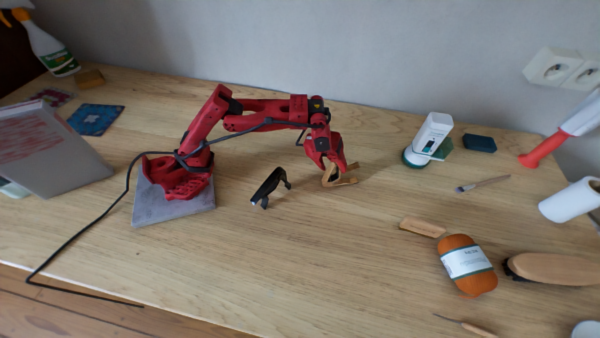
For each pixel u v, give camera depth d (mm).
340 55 629
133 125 630
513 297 402
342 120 671
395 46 581
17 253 419
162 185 462
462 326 373
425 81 634
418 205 508
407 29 547
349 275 415
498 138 647
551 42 505
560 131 507
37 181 451
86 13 695
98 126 622
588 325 367
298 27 596
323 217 483
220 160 566
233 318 370
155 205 469
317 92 737
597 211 689
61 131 414
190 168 441
